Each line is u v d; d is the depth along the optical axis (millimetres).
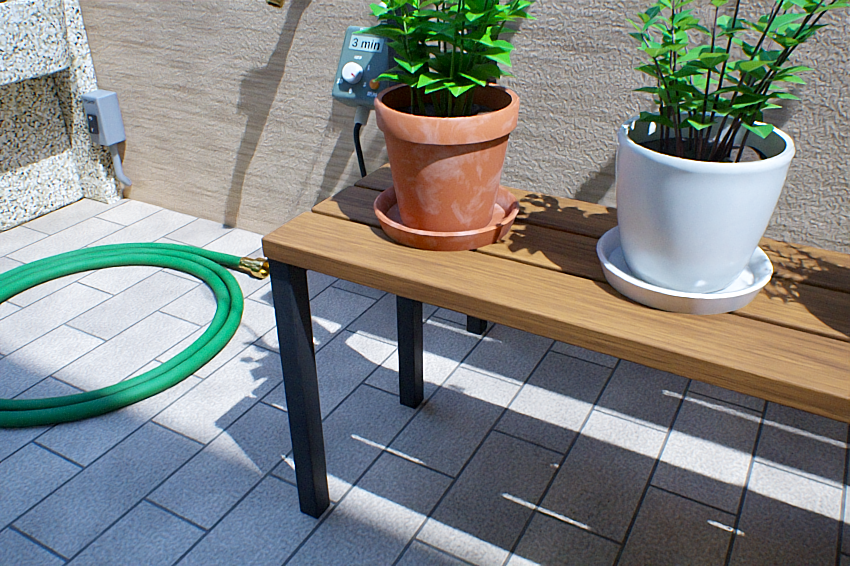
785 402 474
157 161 1502
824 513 818
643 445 915
